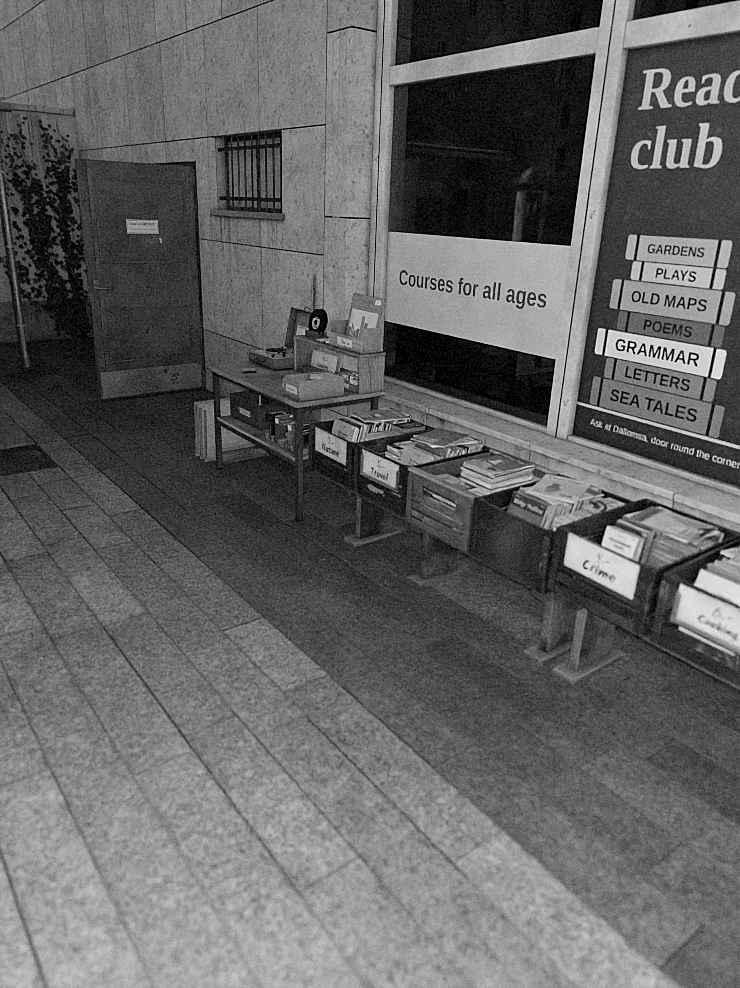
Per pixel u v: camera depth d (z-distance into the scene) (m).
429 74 4.481
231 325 6.800
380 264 5.203
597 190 3.709
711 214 3.324
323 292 5.502
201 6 6.115
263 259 6.103
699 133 3.297
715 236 3.329
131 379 7.045
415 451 3.706
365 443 3.835
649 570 2.493
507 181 6.228
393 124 4.897
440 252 4.765
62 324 9.762
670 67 3.343
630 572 2.557
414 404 4.851
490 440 4.371
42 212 9.225
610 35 3.492
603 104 3.592
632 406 3.844
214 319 7.065
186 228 6.925
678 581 2.422
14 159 8.862
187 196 6.840
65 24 8.741
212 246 6.798
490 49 4.078
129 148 7.917
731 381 3.399
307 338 4.818
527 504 3.155
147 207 6.641
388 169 4.984
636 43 3.405
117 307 6.749
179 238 6.916
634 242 3.654
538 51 3.834
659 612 2.494
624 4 3.409
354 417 4.236
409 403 4.891
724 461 3.501
